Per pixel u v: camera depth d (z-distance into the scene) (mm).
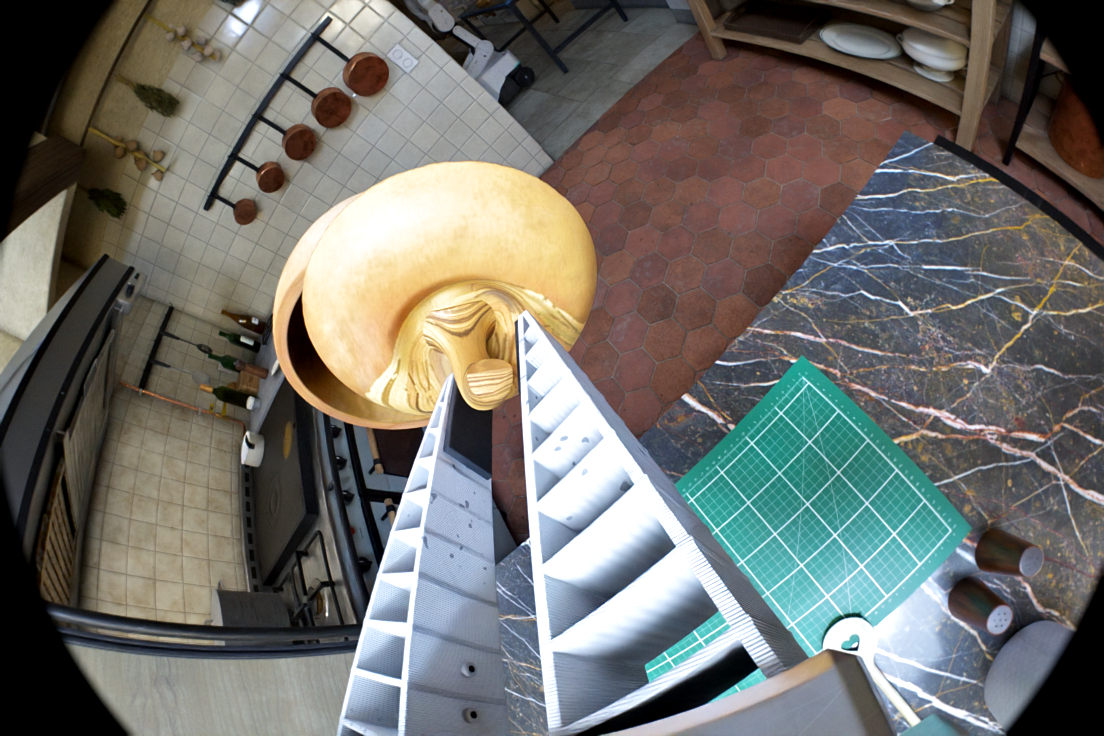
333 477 949
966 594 206
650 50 2165
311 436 1089
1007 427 249
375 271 86
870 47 1043
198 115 1049
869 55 1029
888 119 1137
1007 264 280
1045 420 217
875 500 325
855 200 430
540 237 98
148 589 652
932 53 746
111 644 189
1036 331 243
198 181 1235
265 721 305
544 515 51
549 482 58
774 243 1330
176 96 922
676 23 2133
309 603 806
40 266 534
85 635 161
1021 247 267
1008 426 248
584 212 1950
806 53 1242
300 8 1014
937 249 347
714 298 1415
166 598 690
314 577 865
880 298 384
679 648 385
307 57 1193
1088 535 137
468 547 71
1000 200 292
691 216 1579
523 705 457
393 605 62
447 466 83
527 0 3500
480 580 67
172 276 1398
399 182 82
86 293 588
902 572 278
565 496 51
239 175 1356
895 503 310
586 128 2204
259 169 1345
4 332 465
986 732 124
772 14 1407
